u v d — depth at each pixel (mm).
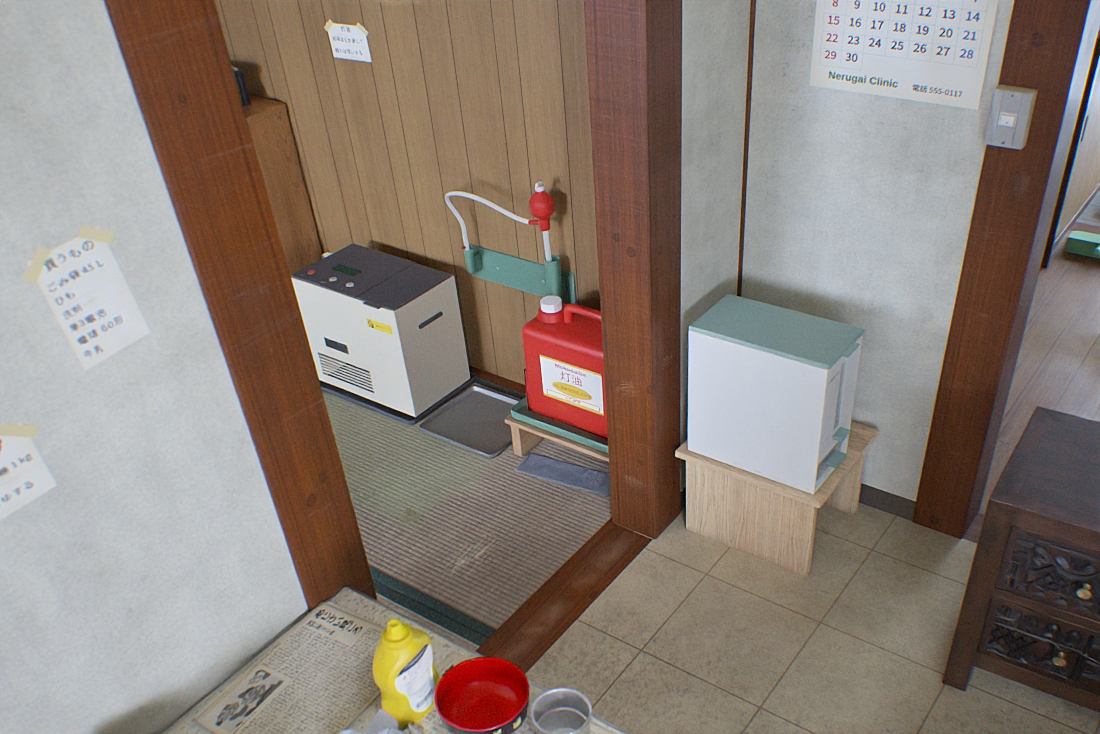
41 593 1265
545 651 2440
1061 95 1945
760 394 2339
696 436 2537
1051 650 2082
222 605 1522
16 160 1068
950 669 2261
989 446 2541
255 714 1508
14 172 1071
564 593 2590
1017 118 1988
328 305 3159
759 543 2621
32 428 1181
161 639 1448
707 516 2679
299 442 1525
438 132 2963
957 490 2590
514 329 3250
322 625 1644
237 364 1382
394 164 3147
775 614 2496
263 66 3249
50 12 1047
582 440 2863
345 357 3267
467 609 2565
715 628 2469
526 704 1429
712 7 2080
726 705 2285
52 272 1139
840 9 2097
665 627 2480
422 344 3134
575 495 2900
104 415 1254
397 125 3045
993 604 2092
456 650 1592
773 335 2295
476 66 2745
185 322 1303
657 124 2042
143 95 1149
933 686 2297
